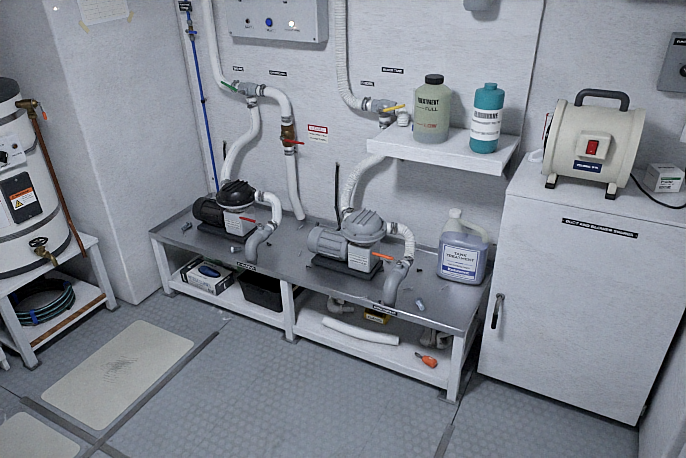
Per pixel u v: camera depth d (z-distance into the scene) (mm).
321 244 2078
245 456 1739
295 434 1810
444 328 1752
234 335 2262
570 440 1760
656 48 1486
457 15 1689
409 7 1752
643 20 1470
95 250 2268
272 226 2196
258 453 1748
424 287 1980
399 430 1813
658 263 1434
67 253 2150
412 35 1792
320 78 2054
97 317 2394
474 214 2010
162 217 2476
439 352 2050
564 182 1585
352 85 2000
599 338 1636
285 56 2085
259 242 2116
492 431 1800
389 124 1922
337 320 2170
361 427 1828
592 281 1555
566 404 1892
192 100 2481
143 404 1941
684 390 1358
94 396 1981
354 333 2113
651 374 1607
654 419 1599
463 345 1765
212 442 1791
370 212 1996
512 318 1761
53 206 2098
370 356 2027
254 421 1863
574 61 1605
